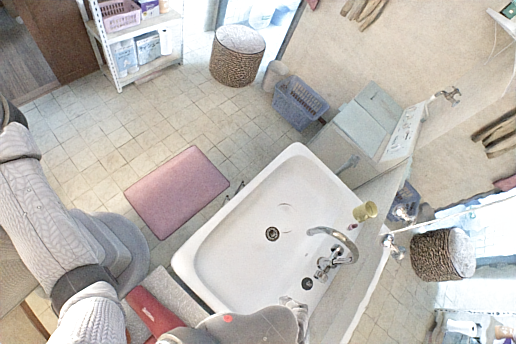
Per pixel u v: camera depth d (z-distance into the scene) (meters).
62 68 1.403
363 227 0.916
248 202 0.907
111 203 1.289
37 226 0.233
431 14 1.114
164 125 1.660
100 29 1.135
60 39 1.246
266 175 0.868
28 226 0.227
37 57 1.511
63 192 1.203
